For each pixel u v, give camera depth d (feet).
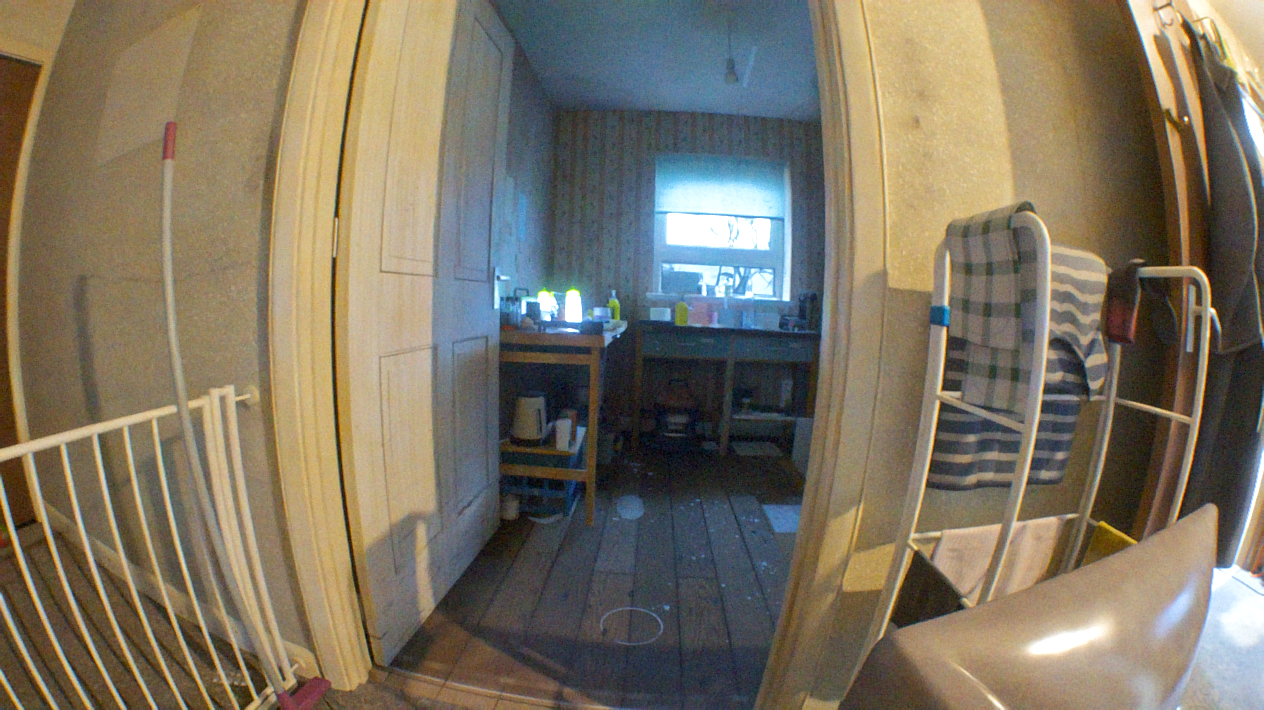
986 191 2.049
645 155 10.962
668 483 8.172
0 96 2.315
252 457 2.835
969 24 1.911
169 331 2.047
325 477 2.894
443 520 4.543
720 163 10.930
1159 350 1.872
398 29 3.027
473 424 5.297
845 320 2.258
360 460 3.166
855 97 2.078
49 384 3.337
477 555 5.487
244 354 2.754
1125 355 1.952
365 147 2.942
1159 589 0.600
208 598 3.137
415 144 3.608
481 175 5.054
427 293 4.082
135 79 2.737
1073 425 1.866
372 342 3.289
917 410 2.246
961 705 0.536
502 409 8.313
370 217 3.126
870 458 2.255
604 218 11.256
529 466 6.506
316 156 2.626
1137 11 1.035
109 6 2.761
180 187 2.725
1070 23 1.712
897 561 2.009
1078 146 1.870
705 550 5.766
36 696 1.327
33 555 2.906
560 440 6.658
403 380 3.765
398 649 3.525
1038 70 1.855
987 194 2.050
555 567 5.325
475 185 4.922
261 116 2.568
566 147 11.181
